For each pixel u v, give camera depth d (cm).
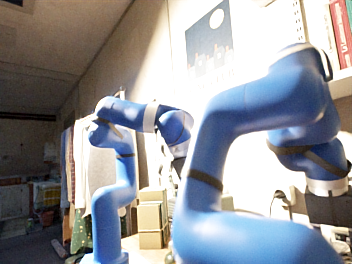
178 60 124.6
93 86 263.5
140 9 163.7
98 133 59.8
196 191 25.7
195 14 112.9
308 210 45.2
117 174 72.4
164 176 93.6
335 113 34.5
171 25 130.5
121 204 63.2
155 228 89.8
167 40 133.9
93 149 128.1
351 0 49.5
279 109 25.1
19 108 440.5
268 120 26.7
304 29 69.9
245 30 88.0
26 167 558.3
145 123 54.5
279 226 18.0
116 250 58.1
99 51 243.1
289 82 24.2
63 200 159.7
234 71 92.2
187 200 25.0
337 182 40.3
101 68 238.8
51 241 299.6
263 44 81.5
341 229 51.1
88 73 282.5
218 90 99.5
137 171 150.5
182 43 121.6
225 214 22.4
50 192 396.1
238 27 90.8
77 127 133.1
